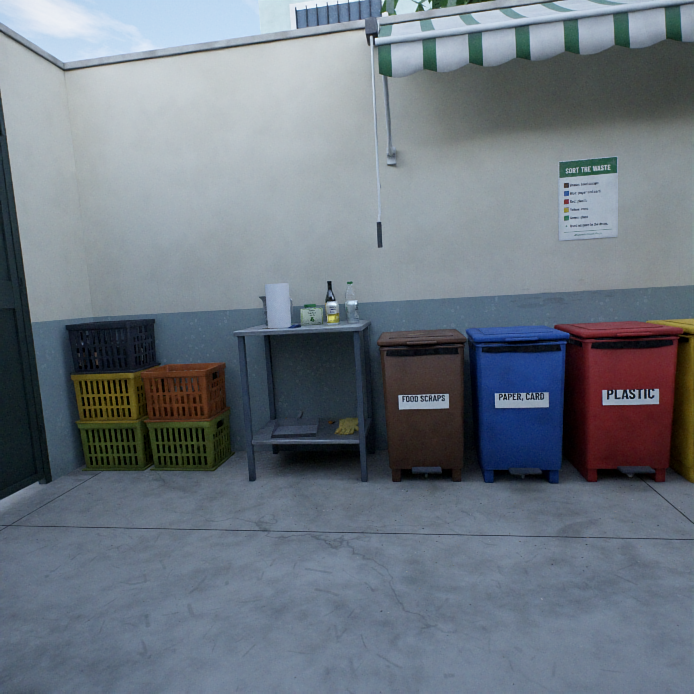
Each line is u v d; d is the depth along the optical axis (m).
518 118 2.571
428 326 2.775
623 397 2.179
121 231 2.979
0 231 2.442
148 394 2.723
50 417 2.696
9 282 2.467
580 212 2.579
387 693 1.152
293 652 1.301
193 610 1.502
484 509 2.066
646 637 1.284
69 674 1.268
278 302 2.478
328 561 1.733
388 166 2.699
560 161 2.563
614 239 2.575
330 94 2.697
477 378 2.269
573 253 2.613
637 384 2.164
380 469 2.595
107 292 3.043
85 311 3.013
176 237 2.932
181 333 3.004
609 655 1.230
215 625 1.427
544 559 1.670
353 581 1.605
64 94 2.904
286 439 2.496
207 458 2.720
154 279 2.986
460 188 2.657
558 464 2.250
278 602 1.517
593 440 2.228
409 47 2.153
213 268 2.922
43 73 2.744
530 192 2.607
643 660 1.207
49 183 2.757
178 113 2.837
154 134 2.873
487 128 2.600
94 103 2.904
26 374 2.549
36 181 2.662
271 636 1.367
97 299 3.059
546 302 2.664
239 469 2.716
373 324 2.820
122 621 1.469
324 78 2.692
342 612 1.453
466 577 1.592
